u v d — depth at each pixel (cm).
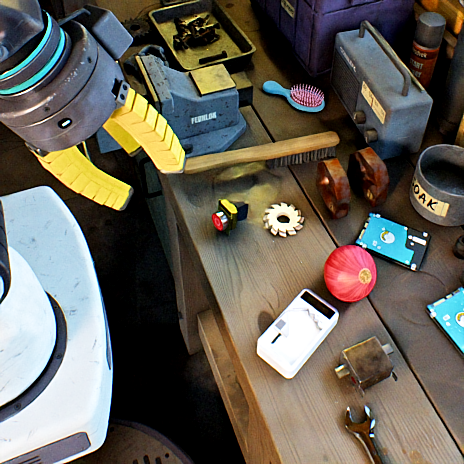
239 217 95.8
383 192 98.4
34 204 75.7
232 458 149.6
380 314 85.8
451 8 121.2
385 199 100.1
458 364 80.7
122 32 47.1
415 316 85.6
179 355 168.4
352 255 84.0
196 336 163.5
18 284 57.6
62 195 208.3
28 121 41.8
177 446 128.5
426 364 80.5
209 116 106.5
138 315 176.8
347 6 115.7
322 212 98.7
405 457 72.0
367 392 77.5
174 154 50.9
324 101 119.2
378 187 96.7
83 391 59.1
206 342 152.9
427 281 89.9
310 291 85.3
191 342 164.4
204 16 138.9
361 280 82.8
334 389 77.6
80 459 125.7
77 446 59.5
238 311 85.2
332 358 80.6
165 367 165.8
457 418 75.5
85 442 59.6
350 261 83.5
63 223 73.8
